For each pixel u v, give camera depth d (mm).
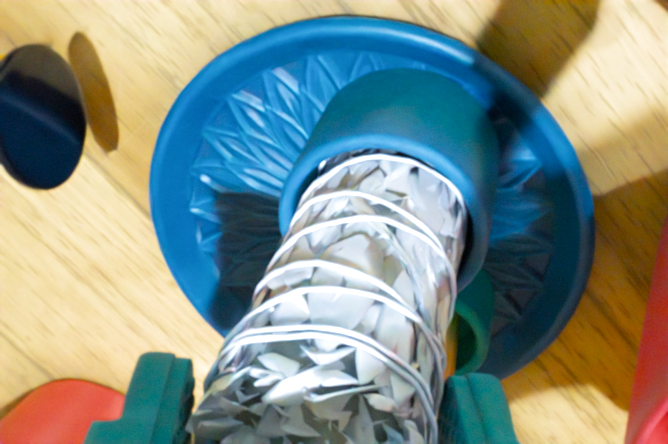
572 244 250
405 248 180
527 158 243
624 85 234
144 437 137
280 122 254
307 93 246
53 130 232
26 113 221
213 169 269
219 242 284
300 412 147
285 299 162
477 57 223
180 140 259
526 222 256
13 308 337
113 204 295
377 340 154
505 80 224
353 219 183
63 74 236
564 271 257
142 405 146
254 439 151
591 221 242
